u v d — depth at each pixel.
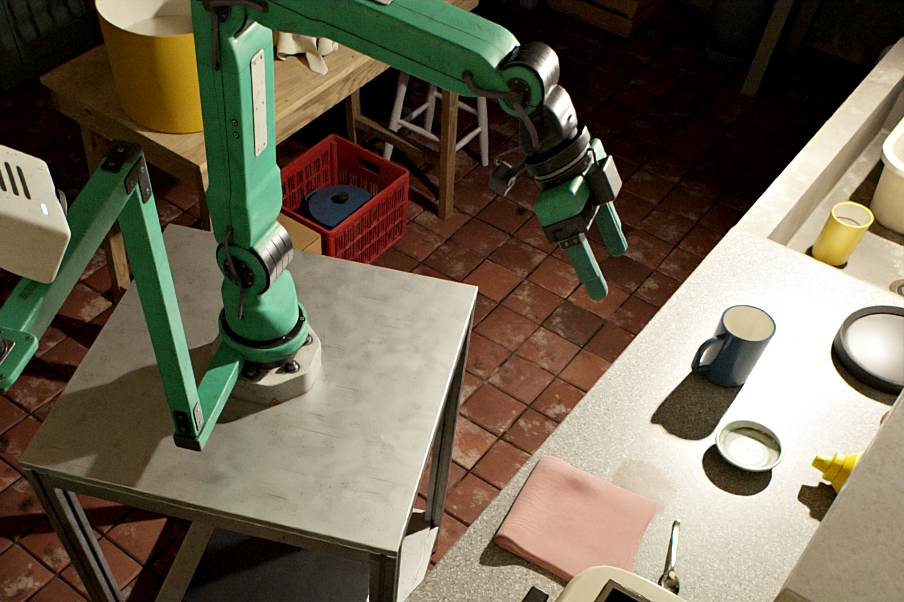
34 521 2.230
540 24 3.653
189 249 1.549
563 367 2.596
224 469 1.285
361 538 1.226
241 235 1.135
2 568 2.151
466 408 2.489
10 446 2.359
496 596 1.098
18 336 0.716
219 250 1.187
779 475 1.219
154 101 1.821
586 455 1.228
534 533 1.142
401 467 1.298
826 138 1.749
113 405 1.346
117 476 1.271
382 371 1.404
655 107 3.348
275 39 2.055
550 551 1.128
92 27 3.364
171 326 1.030
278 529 1.253
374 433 1.332
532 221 2.957
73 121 3.176
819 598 0.534
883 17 3.391
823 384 1.317
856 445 1.253
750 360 1.257
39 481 1.324
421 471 1.296
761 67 3.306
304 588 1.856
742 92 3.403
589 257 0.927
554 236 0.921
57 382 2.491
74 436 1.310
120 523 2.235
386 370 1.405
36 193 0.610
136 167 0.860
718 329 1.256
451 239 2.898
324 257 1.550
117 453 1.295
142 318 1.451
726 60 3.488
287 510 1.248
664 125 3.285
